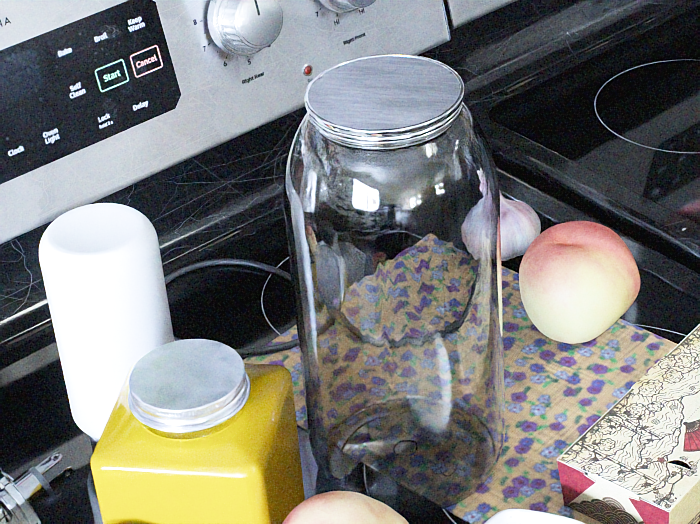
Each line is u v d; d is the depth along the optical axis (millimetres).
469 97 1471
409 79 954
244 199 1345
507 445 1097
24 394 1179
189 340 990
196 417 941
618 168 1367
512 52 1500
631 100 1456
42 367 1203
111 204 1057
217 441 950
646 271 1247
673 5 1593
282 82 1279
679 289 1225
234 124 1261
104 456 952
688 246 1271
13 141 1156
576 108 1451
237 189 1339
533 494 1057
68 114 1176
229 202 1337
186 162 1300
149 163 1224
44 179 1177
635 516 1004
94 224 1045
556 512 1043
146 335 1049
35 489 1052
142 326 1043
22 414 1161
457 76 952
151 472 945
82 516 1072
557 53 1524
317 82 959
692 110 1434
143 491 954
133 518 967
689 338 1108
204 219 1326
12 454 1127
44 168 1175
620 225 1319
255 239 1319
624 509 1007
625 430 1038
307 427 1126
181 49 1222
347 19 1304
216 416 946
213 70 1241
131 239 1023
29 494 1050
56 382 1188
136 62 1200
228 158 1325
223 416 949
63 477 1062
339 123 919
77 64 1173
